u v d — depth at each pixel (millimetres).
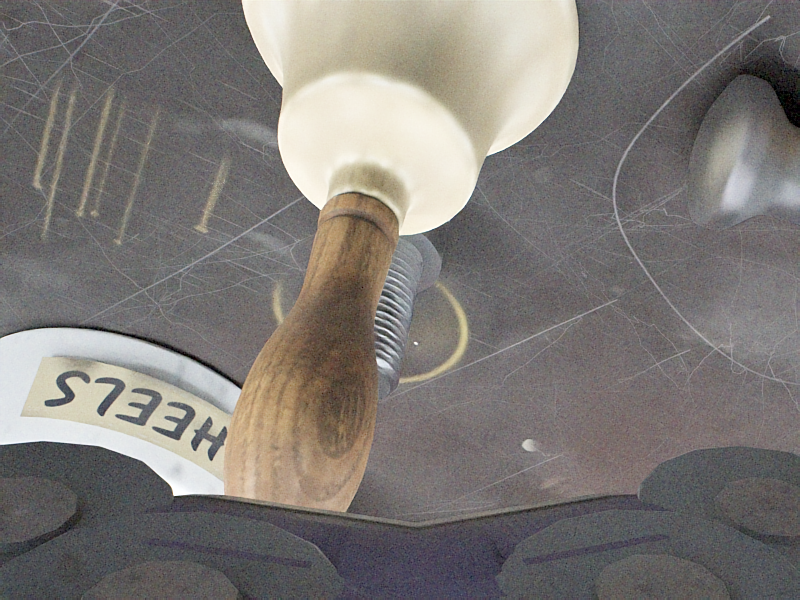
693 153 299
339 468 207
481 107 259
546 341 384
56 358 379
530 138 314
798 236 339
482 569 71
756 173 276
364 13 247
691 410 410
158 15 289
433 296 368
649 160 318
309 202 338
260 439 203
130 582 65
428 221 268
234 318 382
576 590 70
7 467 76
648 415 414
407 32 247
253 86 305
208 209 342
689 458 87
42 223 351
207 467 388
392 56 243
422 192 255
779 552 77
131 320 386
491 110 265
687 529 77
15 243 359
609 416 416
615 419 417
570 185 327
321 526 74
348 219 237
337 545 72
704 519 80
